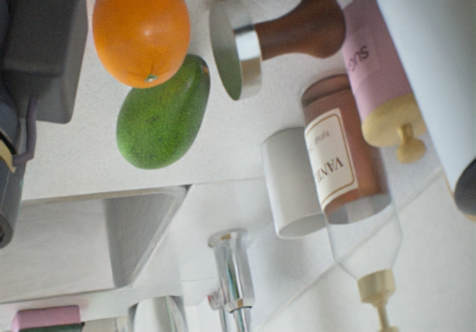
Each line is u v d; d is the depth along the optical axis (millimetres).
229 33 461
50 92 229
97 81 549
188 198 790
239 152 711
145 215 904
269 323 960
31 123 230
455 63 260
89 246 1043
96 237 1049
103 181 710
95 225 1055
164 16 417
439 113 276
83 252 1038
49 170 666
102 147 647
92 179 701
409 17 283
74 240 1041
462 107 260
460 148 266
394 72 480
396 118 484
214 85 587
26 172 660
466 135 261
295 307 882
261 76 465
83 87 553
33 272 1013
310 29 475
